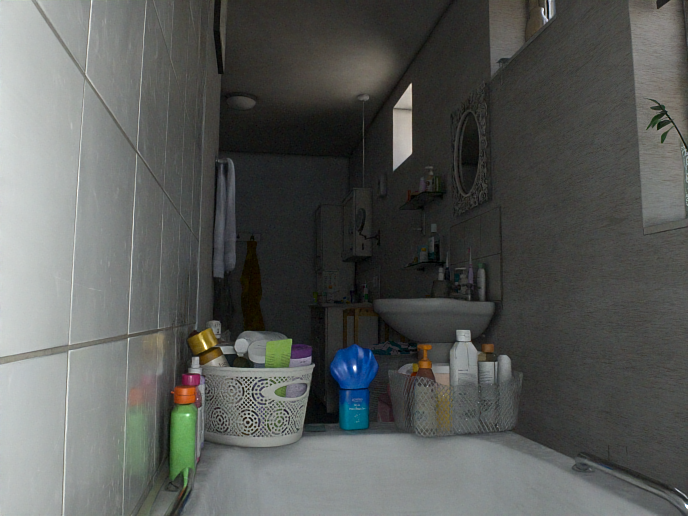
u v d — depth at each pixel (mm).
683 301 1338
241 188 5844
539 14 2214
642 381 1474
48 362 355
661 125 1490
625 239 1561
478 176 2520
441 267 3068
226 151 5856
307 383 1097
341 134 5299
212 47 1771
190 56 1102
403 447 1149
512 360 2222
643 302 1480
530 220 2108
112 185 514
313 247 5910
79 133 408
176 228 974
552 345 1930
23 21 299
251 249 5714
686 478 1304
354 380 1210
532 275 2083
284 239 5867
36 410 335
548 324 1960
